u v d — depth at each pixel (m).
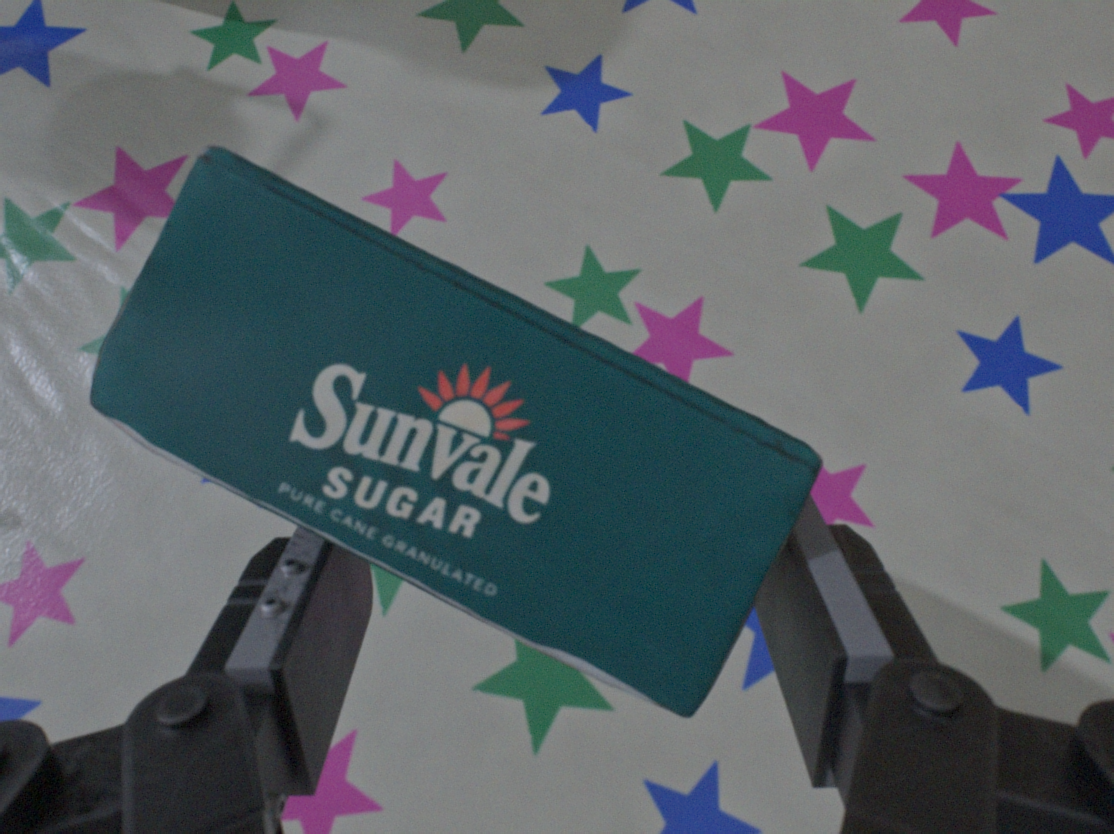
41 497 0.425
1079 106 0.482
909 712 0.080
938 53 0.495
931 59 0.494
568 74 0.496
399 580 0.408
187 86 0.500
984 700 0.082
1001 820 0.078
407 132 0.487
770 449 0.101
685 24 0.505
